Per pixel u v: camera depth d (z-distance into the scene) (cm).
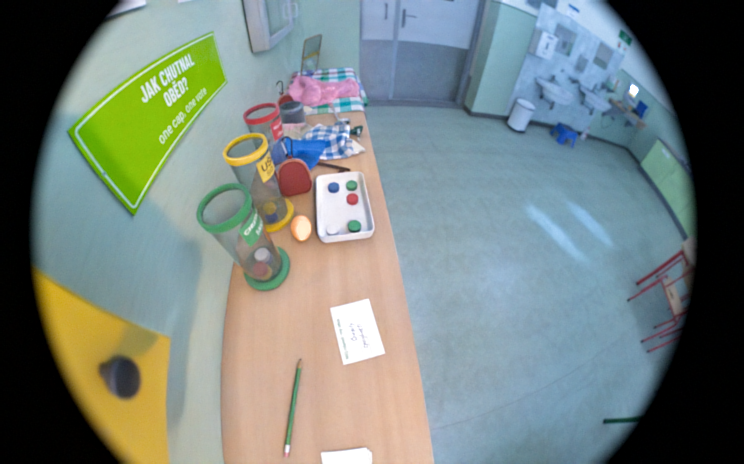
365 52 207.8
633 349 87.6
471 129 228.4
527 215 158.8
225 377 32.2
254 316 39.1
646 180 223.5
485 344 106.6
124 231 17.7
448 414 87.3
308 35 161.0
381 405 31.2
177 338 24.4
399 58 215.9
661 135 181.0
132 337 9.1
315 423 29.2
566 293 120.4
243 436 26.5
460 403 90.0
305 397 31.6
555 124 253.0
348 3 140.5
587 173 202.9
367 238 49.5
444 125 229.0
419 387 32.8
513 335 108.2
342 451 26.4
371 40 196.8
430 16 174.7
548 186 181.1
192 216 32.2
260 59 62.0
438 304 120.5
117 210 16.6
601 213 165.2
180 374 22.7
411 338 37.7
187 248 30.3
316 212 53.3
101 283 13.6
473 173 183.8
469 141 213.2
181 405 20.5
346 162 63.9
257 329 37.8
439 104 261.1
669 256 132.1
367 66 221.8
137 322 17.8
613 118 221.2
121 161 16.5
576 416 73.8
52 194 7.9
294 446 26.6
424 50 208.2
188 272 29.9
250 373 33.1
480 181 178.3
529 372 95.1
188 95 28.0
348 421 29.6
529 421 79.1
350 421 29.6
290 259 46.2
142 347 9.7
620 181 205.3
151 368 9.9
